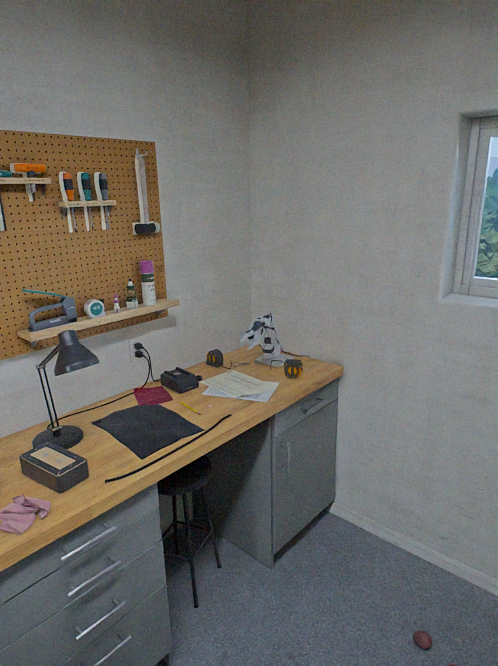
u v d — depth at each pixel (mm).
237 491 2232
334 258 2194
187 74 2008
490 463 1928
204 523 2495
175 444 1602
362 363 2228
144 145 1888
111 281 1888
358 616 1952
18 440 1650
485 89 1623
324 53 1985
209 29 2051
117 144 1797
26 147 1551
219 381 2124
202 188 2190
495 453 1904
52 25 1562
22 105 1538
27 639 1249
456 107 1697
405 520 2278
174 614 1979
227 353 2498
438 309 1920
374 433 2278
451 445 2024
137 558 1501
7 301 1596
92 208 1768
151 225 1934
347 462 2435
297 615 1962
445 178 1780
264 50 2179
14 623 1211
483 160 1804
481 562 2061
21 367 1697
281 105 2188
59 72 1607
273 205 2359
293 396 1984
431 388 2023
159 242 2033
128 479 1411
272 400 1924
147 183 1931
